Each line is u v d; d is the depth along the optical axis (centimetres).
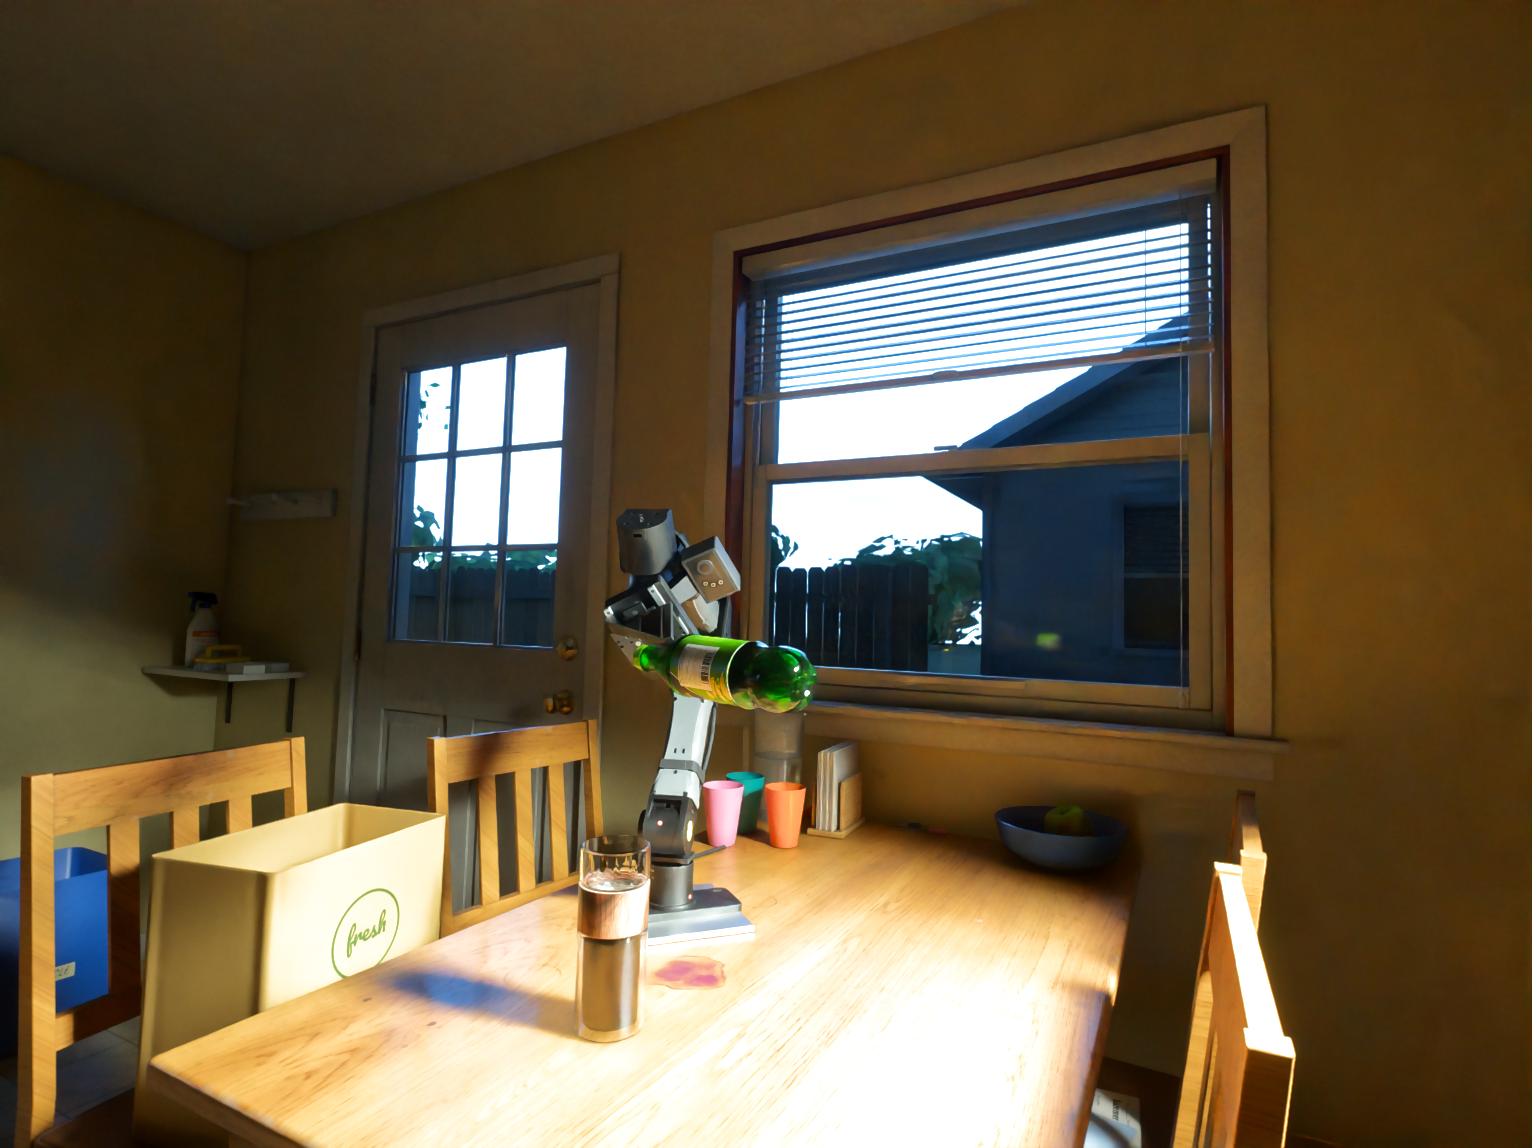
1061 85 161.3
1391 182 134.9
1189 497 151.9
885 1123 66.3
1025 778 155.6
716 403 193.0
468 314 236.6
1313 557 136.4
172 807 126.0
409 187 244.8
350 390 259.6
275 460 276.0
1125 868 138.7
